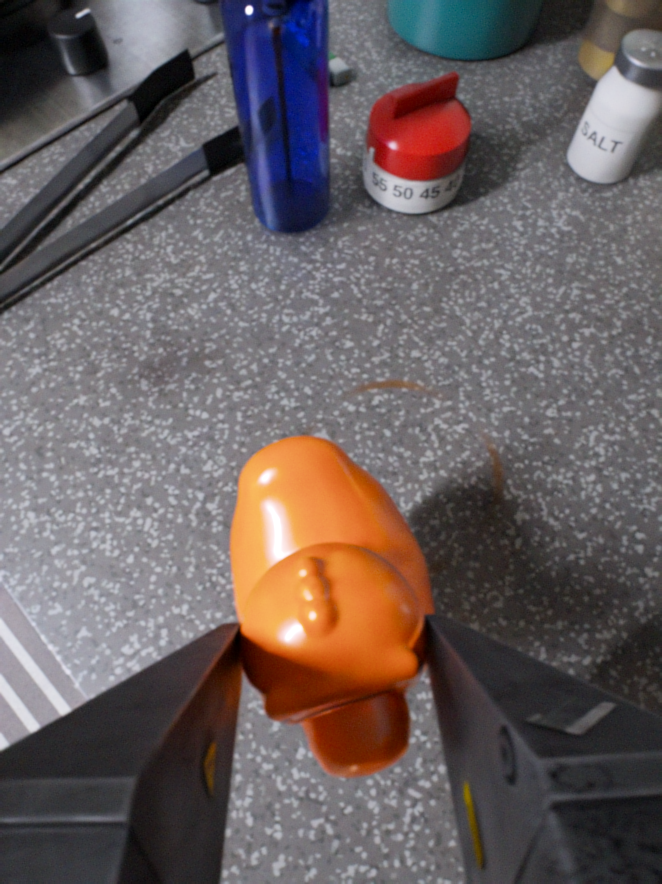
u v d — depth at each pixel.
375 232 0.365
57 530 0.292
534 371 0.326
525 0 0.394
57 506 0.297
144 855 0.074
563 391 0.321
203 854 0.104
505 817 0.087
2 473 0.304
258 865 0.237
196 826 0.100
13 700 1.093
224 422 0.315
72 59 0.405
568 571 0.283
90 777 0.072
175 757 0.090
